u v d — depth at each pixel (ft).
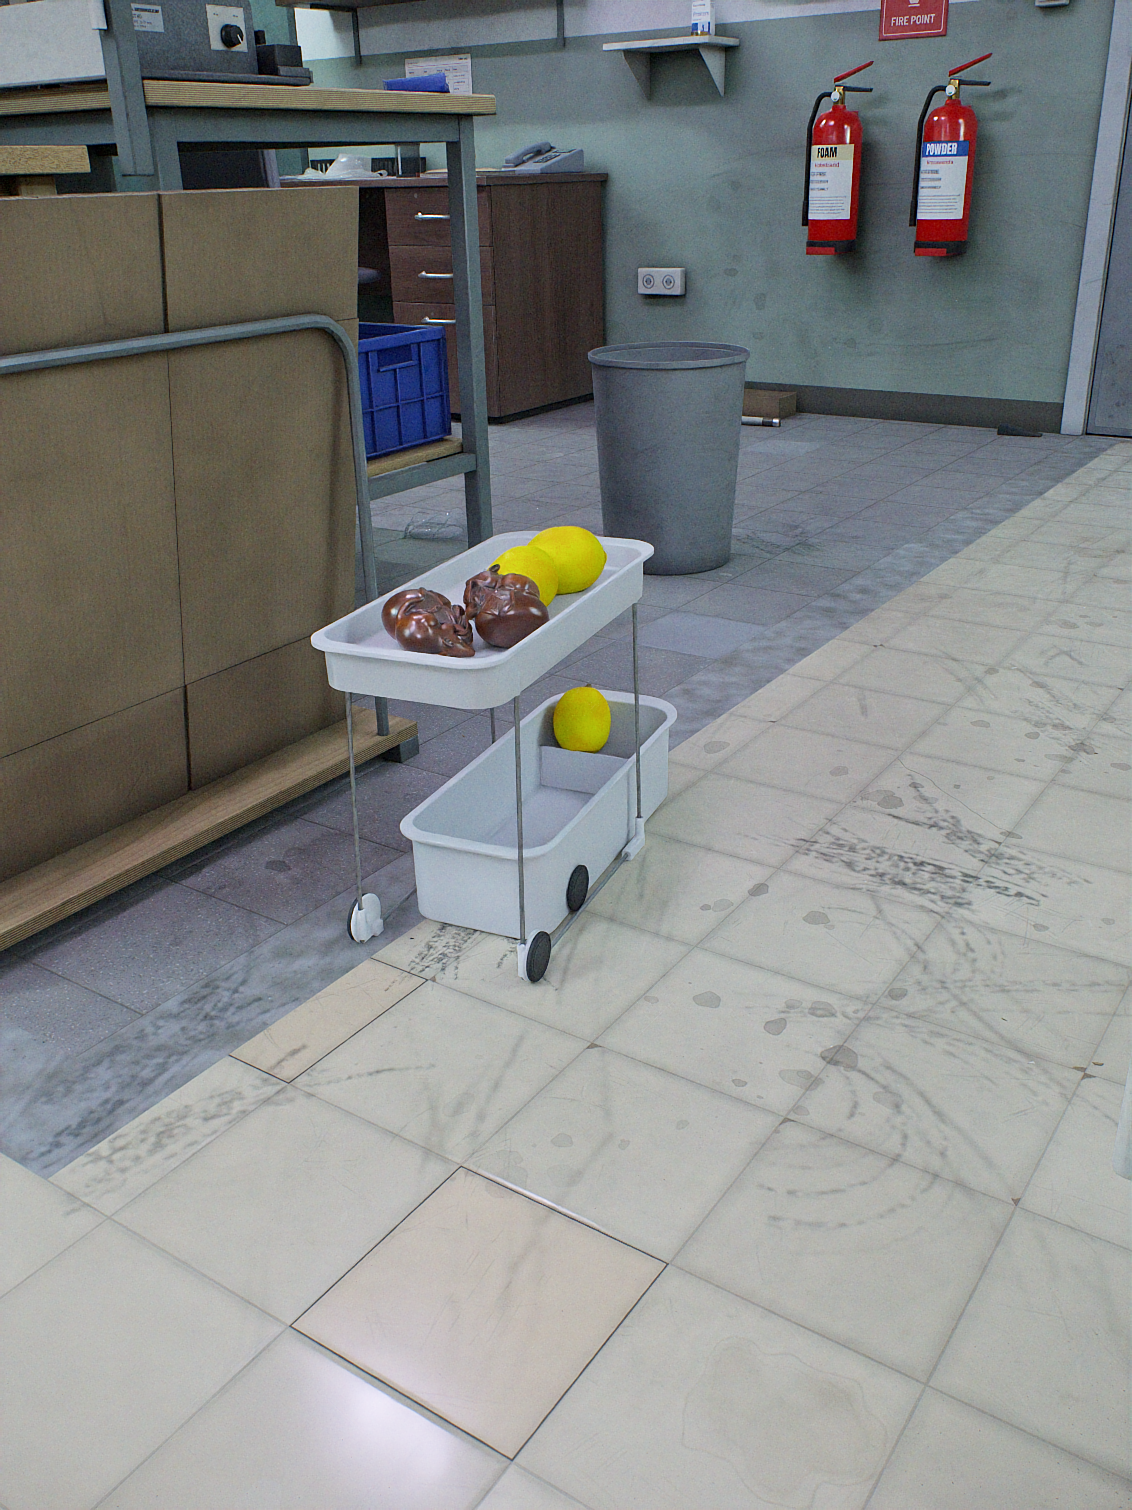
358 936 4.612
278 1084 3.958
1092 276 12.199
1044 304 12.554
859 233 13.295
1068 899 4.829
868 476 11.360
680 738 6.271
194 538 5.013
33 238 4.056
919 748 6.097
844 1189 3.496
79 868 4.886
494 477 11.692
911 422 13.636
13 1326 3.145
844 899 4.868
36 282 4.114
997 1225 3.365
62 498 4.462
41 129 6.590
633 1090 3.892
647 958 4.538
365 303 17.161
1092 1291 3.162
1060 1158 3.584
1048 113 11.971
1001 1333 3.056
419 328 8.549
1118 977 4.364
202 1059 4.079
